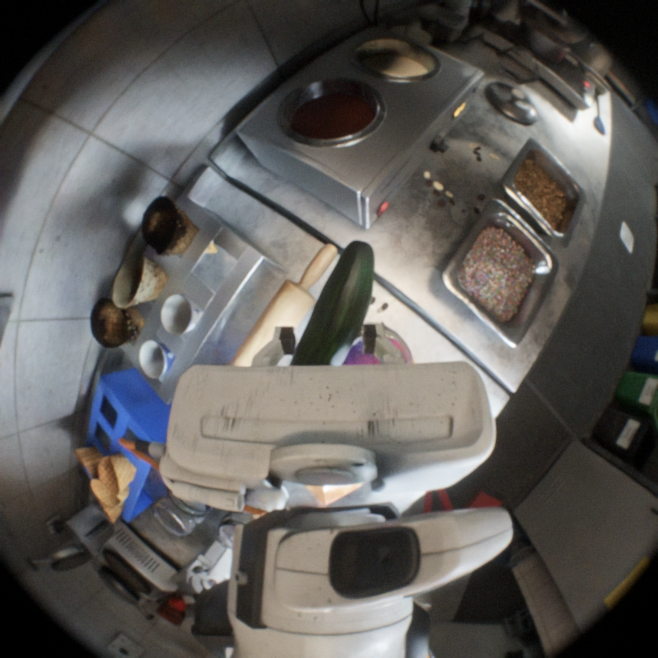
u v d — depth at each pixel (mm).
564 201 330
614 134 840
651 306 895
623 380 1015
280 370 168
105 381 388
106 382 389
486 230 381
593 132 302
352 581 55
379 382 157
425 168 400
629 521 301
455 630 1093
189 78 233
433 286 411
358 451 120
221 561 420
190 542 523
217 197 456
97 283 365
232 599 67
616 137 839
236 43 226
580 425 1137
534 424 1202
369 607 58
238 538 89
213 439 135
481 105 367
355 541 64
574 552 495
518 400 1216
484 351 403
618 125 784
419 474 113
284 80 376
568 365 1151
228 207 454
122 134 224
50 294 268
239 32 207
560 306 374
